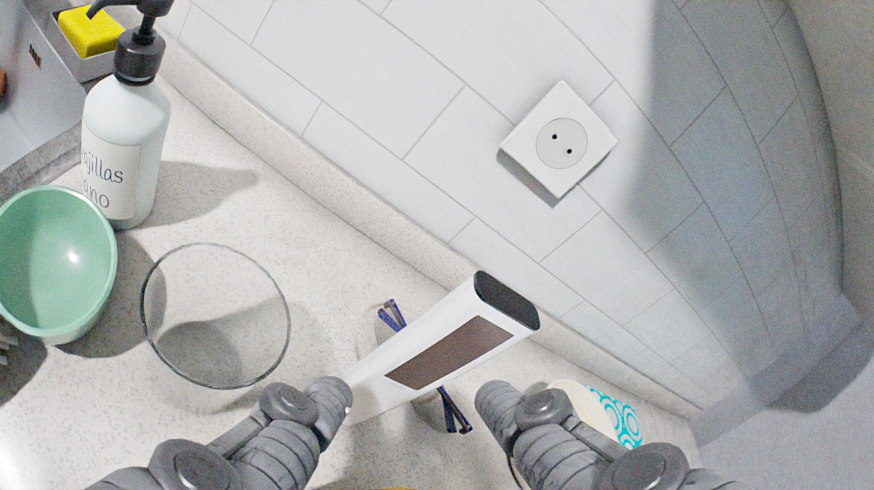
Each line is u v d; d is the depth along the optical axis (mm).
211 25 281
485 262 392
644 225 349
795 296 393
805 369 568
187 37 287
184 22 279
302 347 234
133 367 132
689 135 293
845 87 175
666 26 246
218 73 308
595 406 310
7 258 79
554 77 285
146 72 137
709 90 267
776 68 237
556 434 58
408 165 341
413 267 395
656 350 462
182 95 313
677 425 552
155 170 183
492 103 303
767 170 295
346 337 268
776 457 497
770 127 270
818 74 218
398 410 245
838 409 372
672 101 279
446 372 155
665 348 459
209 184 273
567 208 348
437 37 279
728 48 242
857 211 246
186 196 246
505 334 137
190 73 300
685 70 263
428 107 311
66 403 79
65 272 123
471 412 289
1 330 54
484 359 147
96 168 139
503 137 318
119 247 172
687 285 388
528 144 300
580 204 344
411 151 333
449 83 298
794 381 603
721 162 301
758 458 564
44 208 113
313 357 234
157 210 215
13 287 78
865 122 161
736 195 317
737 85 258
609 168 321
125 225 179
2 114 194
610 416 420
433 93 304
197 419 141
